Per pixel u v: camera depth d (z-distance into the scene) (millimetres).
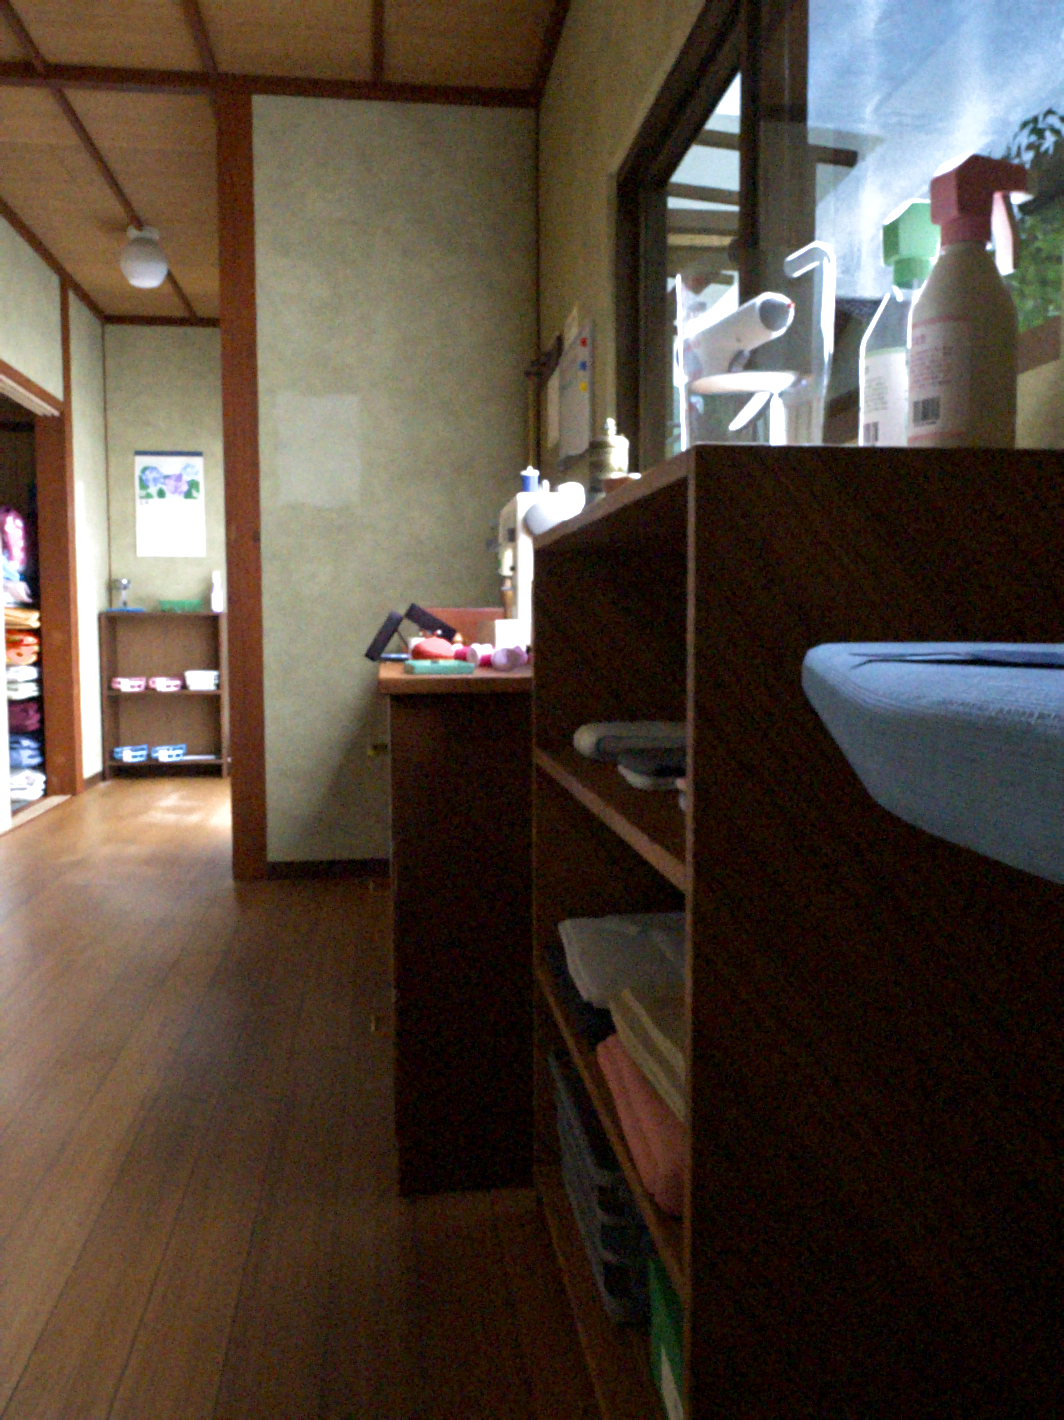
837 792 752
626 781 1181
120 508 6180
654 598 1523
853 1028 765
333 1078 2044
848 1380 782
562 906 1537
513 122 3570
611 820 1006
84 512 5690
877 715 234
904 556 746
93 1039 2241
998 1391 797
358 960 2764
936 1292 786
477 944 1611
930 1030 772
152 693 5971
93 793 5544
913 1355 787
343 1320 1332
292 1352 1274
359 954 2814
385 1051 2173
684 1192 773
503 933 1614
